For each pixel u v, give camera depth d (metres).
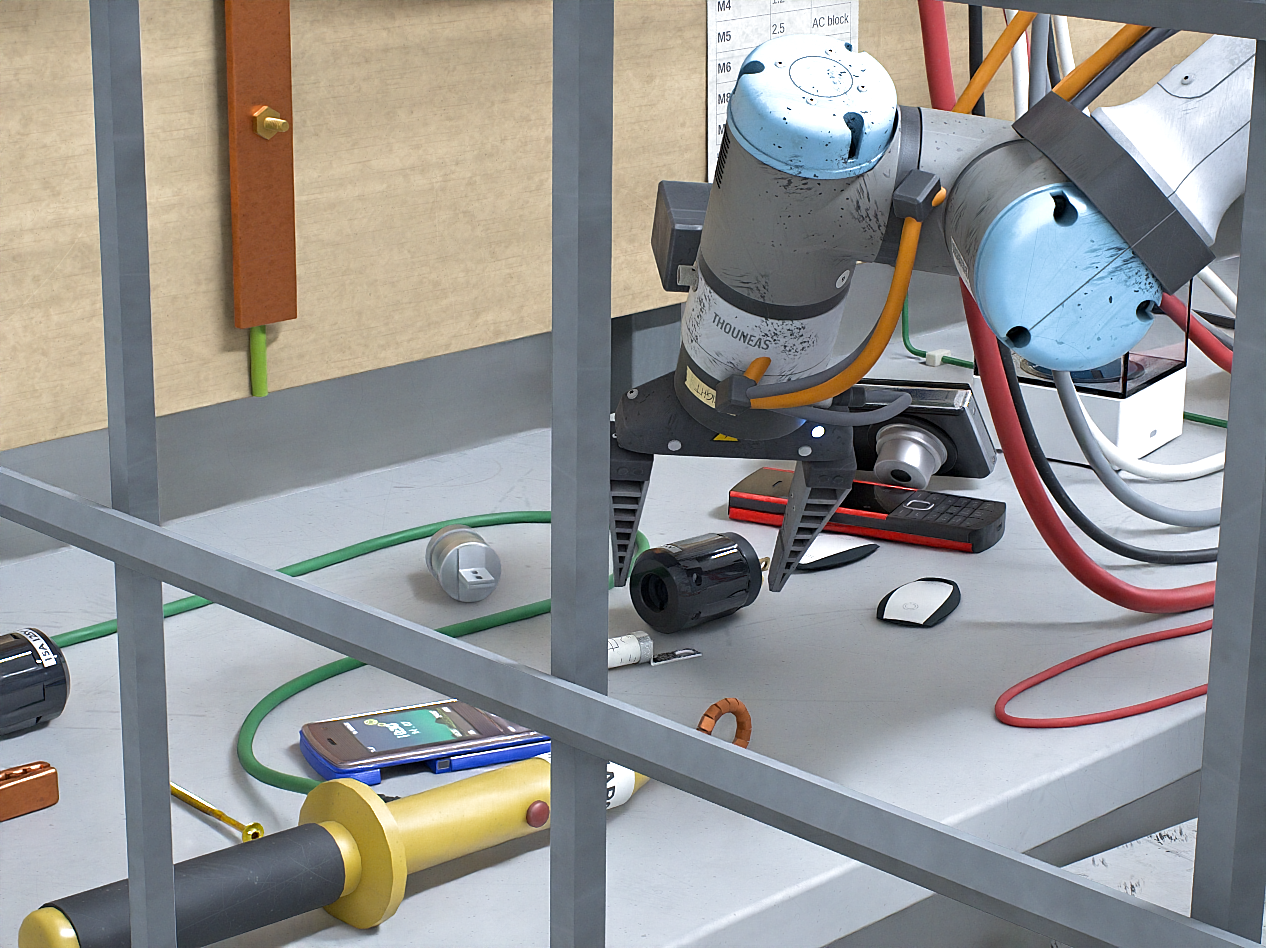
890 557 1.338
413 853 0.948
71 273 1.286
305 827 0.929
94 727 1.116
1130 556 1.320
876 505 1.373
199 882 0.888
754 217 1.059
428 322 1.452
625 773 1.018
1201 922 0.146
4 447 1.280
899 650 1.214
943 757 1.096
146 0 1.284
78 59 1.264
